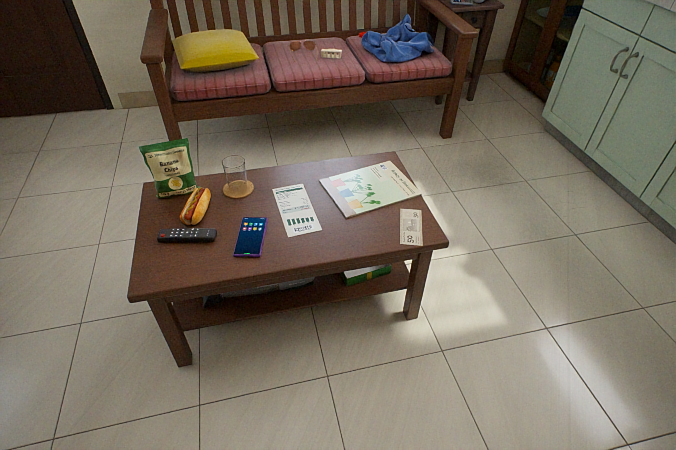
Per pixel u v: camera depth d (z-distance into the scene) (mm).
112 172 2201
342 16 2624
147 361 1445
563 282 1721
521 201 2086
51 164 2241
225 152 2351
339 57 2207
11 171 2192
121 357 1454
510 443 1273
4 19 2250
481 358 1471
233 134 2486
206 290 1226
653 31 1787
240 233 1278
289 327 1548
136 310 1592
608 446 1275
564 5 2466
